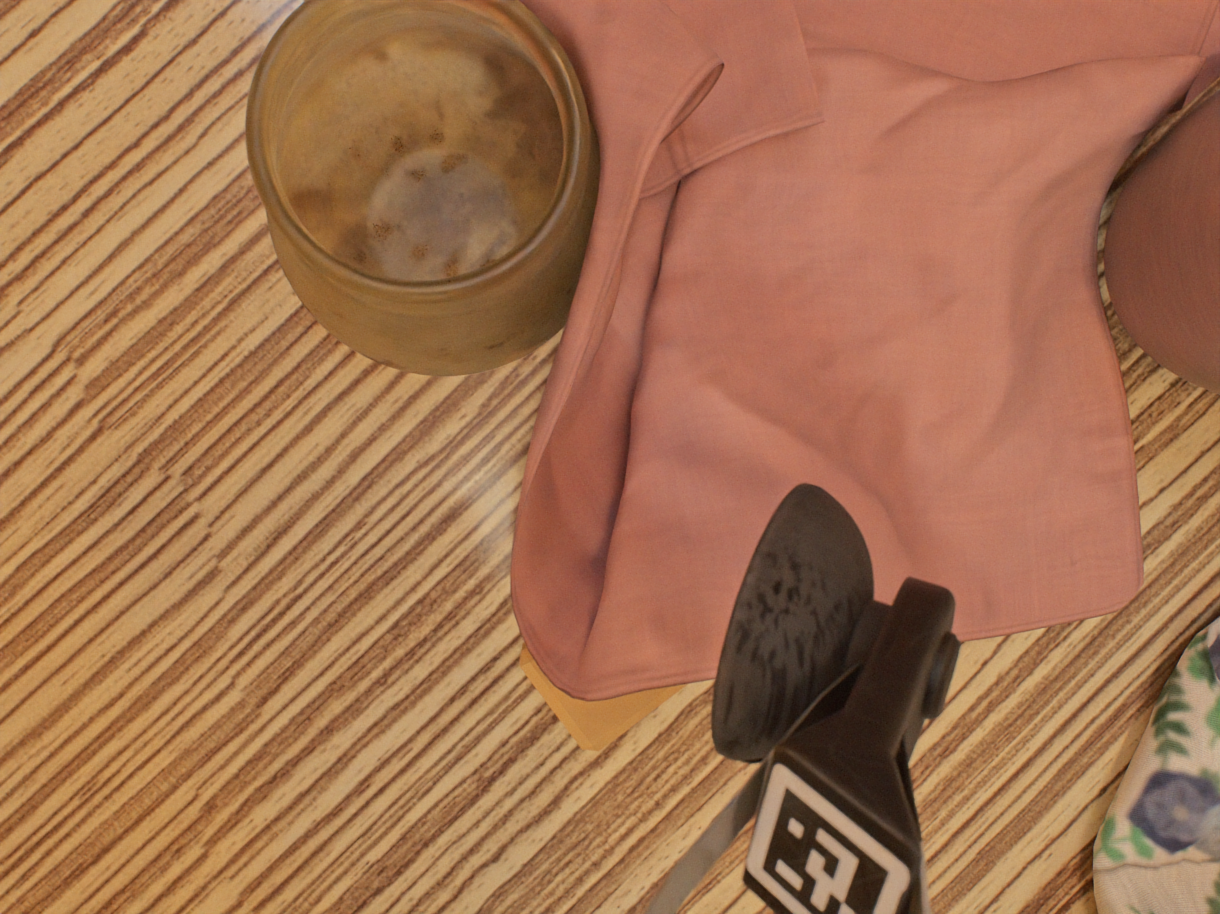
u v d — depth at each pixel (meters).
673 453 0.256
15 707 0.283
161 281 0.282
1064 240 0.297
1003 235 0.275
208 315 0.284
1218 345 0.248
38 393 0.280
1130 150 0.286
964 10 0.293
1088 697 0.312
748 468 0.255
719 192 0.280
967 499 0.302
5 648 0.282
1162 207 0.255
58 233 0.279
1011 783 0.311
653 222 0.291
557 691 0.266
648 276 0.291
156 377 0.283
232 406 0.285
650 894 0.302
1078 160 0.275
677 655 0.237
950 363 0.291
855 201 0.287
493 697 0.295
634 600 0.241
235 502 0.286
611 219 0.214
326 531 0.289
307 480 0.288
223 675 0.288
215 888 0.290
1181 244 0.247
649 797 0.300
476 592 0.293
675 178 0.282
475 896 0.297
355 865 0.293
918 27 0.292
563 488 0.269
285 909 0.292
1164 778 0.296
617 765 0.299
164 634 0.286
